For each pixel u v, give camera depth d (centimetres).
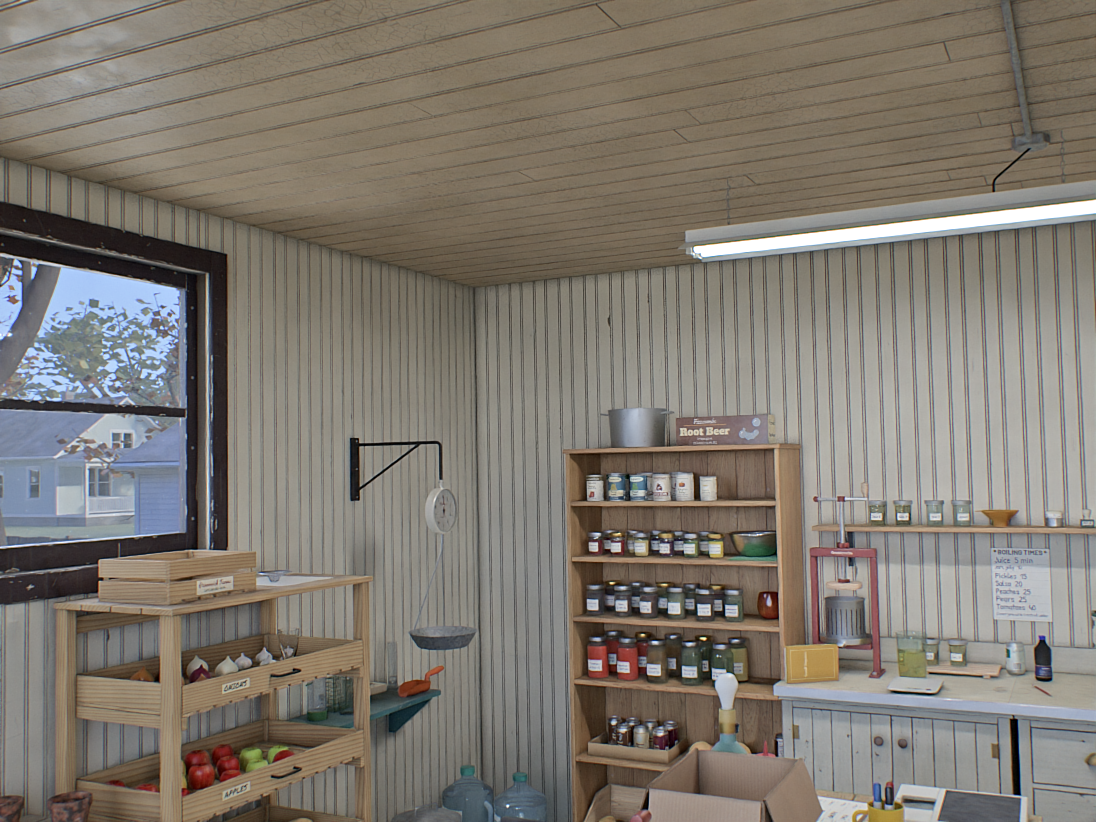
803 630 446.1
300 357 409.4
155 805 290.9
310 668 335.2
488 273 490.8
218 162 307.8
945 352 428.0
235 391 377.3
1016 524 413.9
